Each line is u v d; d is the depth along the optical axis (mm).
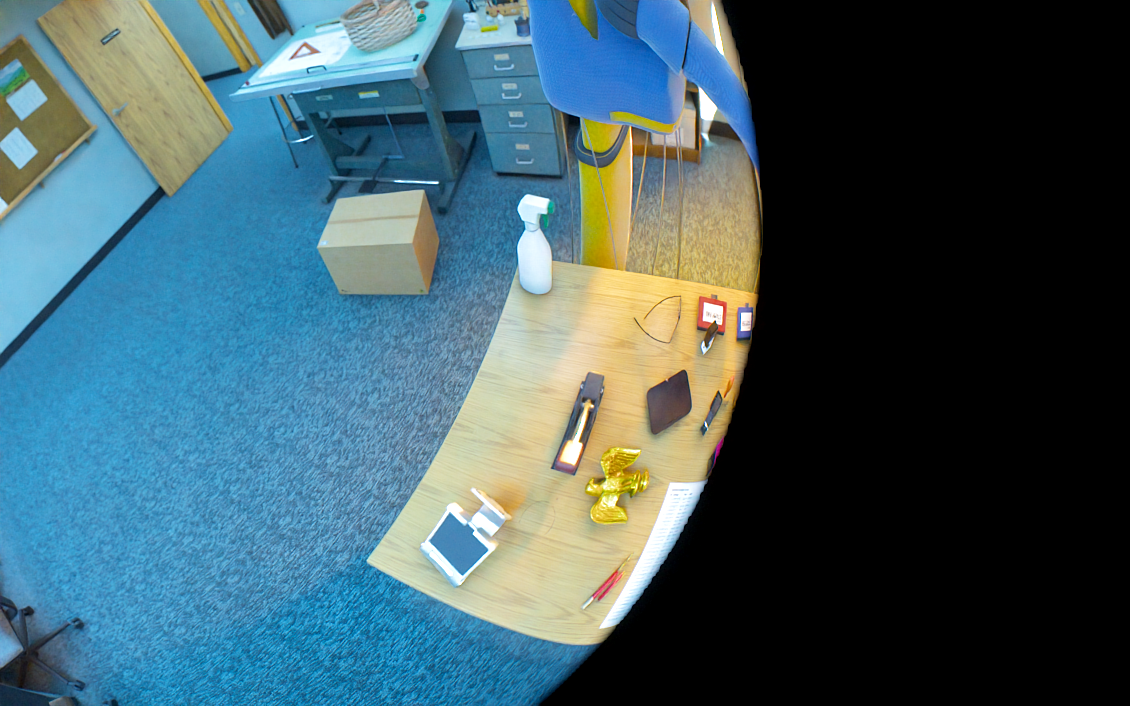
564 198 1662
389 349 1889
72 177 4178
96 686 1254
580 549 318
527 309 747
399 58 1800
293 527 1520
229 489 1849
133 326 3294
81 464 2503
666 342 401
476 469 602
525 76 1558
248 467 1887
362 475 1519
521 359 686
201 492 1919
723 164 691
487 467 588
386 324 2002
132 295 3617
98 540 1986
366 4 2058
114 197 4402
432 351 1721
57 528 2184
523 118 1708
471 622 752
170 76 4392
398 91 2144
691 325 349
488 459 598
